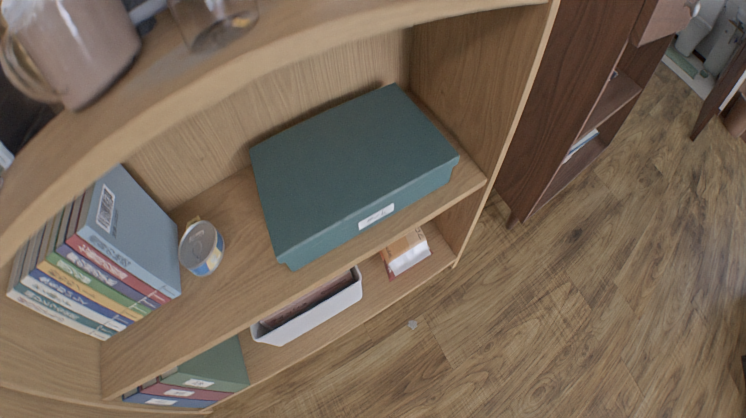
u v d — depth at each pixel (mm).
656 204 801
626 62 619
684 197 812
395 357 620
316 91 454
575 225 776
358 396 576
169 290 329
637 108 1126
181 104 124
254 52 131
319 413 556
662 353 532
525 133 551
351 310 618
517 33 271
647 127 1045
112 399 276
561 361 578
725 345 480
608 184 857
